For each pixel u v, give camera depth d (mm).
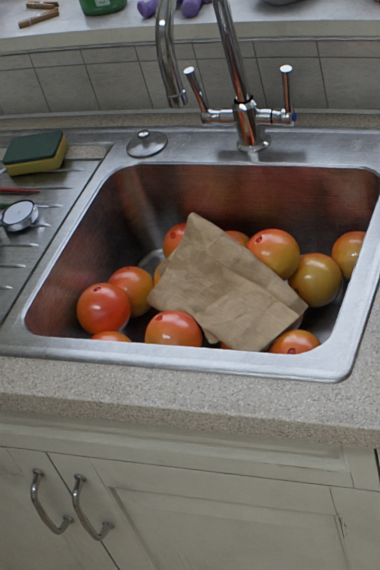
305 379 1164
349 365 1167
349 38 1377
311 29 1386
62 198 1453
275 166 1428
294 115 1400
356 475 1269
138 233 1561
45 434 1357
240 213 1512
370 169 1392
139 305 1468
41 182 1487
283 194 1466
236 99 1388
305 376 1165
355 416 1126
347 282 1504
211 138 1485
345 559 1473
